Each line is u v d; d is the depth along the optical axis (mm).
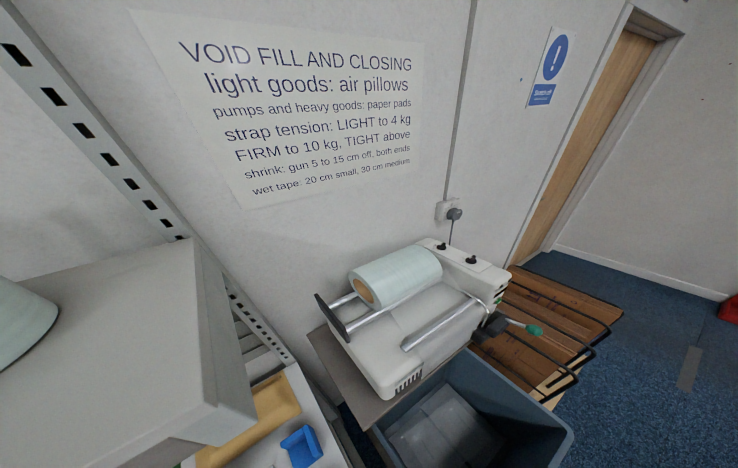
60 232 295
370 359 451
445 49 466
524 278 1247
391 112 470
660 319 1503
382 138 491
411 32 411
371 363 444
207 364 154
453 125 594
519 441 875
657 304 1612
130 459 124
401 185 605
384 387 414
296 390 583
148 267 259
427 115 530
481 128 667
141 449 118
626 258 1888
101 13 230
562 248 2232
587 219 1971
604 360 1292
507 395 811
